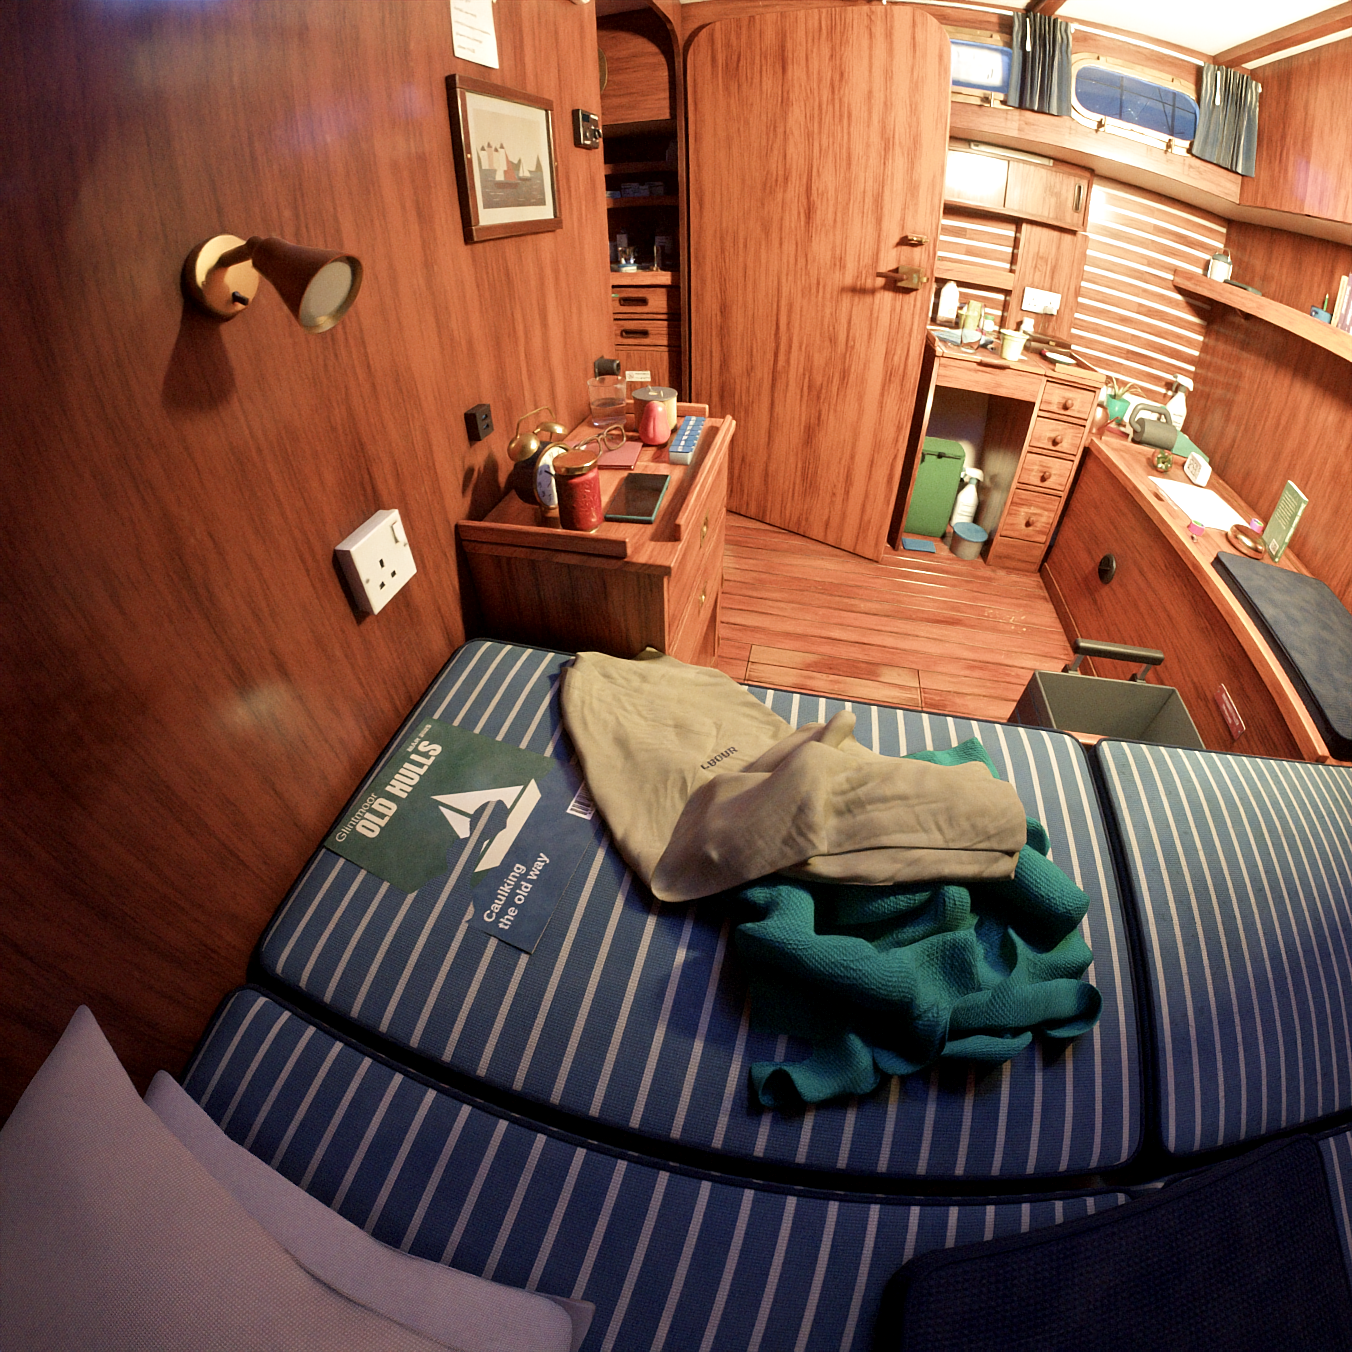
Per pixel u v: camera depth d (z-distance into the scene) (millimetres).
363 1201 284
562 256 907
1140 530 1225
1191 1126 250
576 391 1085
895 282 1389
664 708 689
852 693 1486
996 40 910
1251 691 747
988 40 921
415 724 692
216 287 328
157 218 266
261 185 342
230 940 433
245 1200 221
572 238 928
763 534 2125
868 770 497
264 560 458
